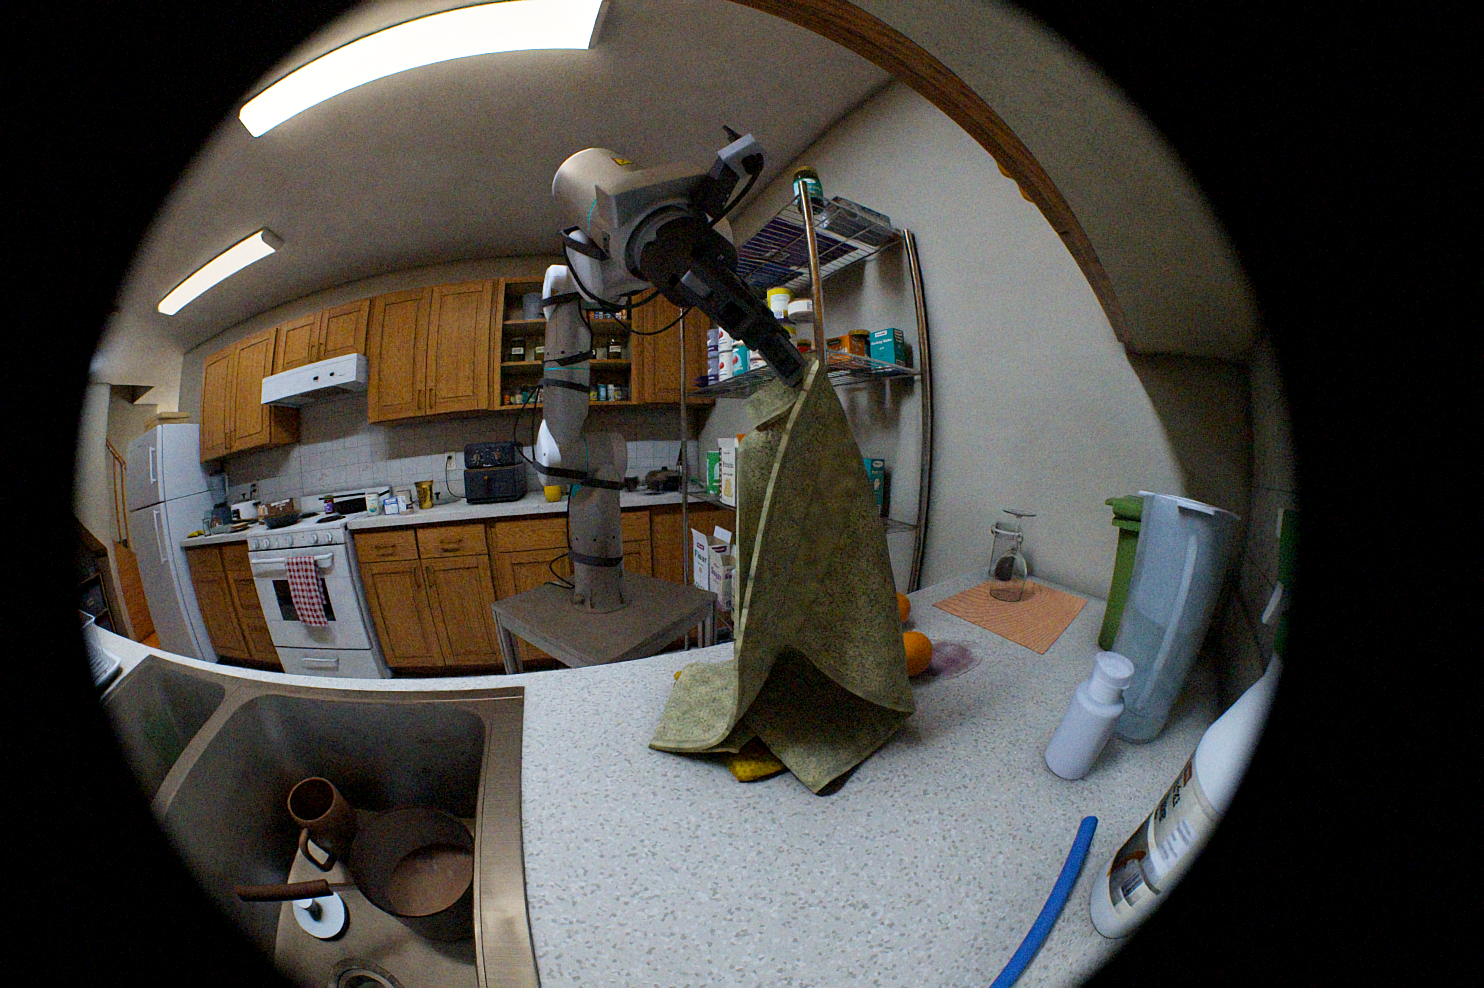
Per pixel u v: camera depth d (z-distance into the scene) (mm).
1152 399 270
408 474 1883
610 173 254
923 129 507
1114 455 378
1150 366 256
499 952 84
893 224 768
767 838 186
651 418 2329
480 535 1568
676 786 239
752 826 198
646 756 272
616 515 874
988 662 343
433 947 123
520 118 716
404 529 1435
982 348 639
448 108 535
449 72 366
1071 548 489
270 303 1139
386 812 229
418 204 1037
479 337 1629
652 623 817
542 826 190
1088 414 422
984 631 414
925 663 329
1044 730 208
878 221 727
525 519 1628
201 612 884
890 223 736
